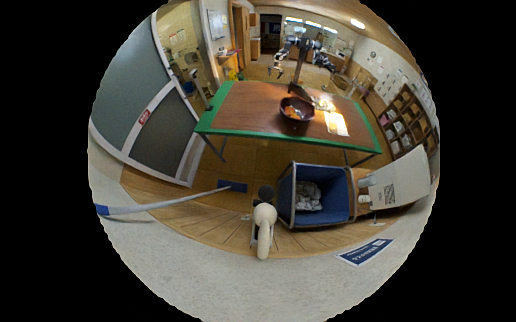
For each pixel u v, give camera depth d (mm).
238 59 2700
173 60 1391
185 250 163
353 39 1876
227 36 1263
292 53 3185
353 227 439
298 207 765
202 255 174
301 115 720
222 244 265
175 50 1178
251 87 929
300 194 841
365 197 513
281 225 683
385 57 949
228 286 90
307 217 665
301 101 710
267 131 678
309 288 85
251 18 1694
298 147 1474
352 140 676
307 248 289
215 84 1509
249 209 1092
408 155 256
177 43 1041
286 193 727
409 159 245
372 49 1315
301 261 202
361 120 806
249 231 481
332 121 748
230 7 723
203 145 1416
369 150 642
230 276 124
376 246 132
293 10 1623
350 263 122
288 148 1462
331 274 111
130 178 378
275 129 687
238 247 268
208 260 161
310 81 2499
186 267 102
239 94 870
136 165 428
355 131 724
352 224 512
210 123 706
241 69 2741
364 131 736
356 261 118
